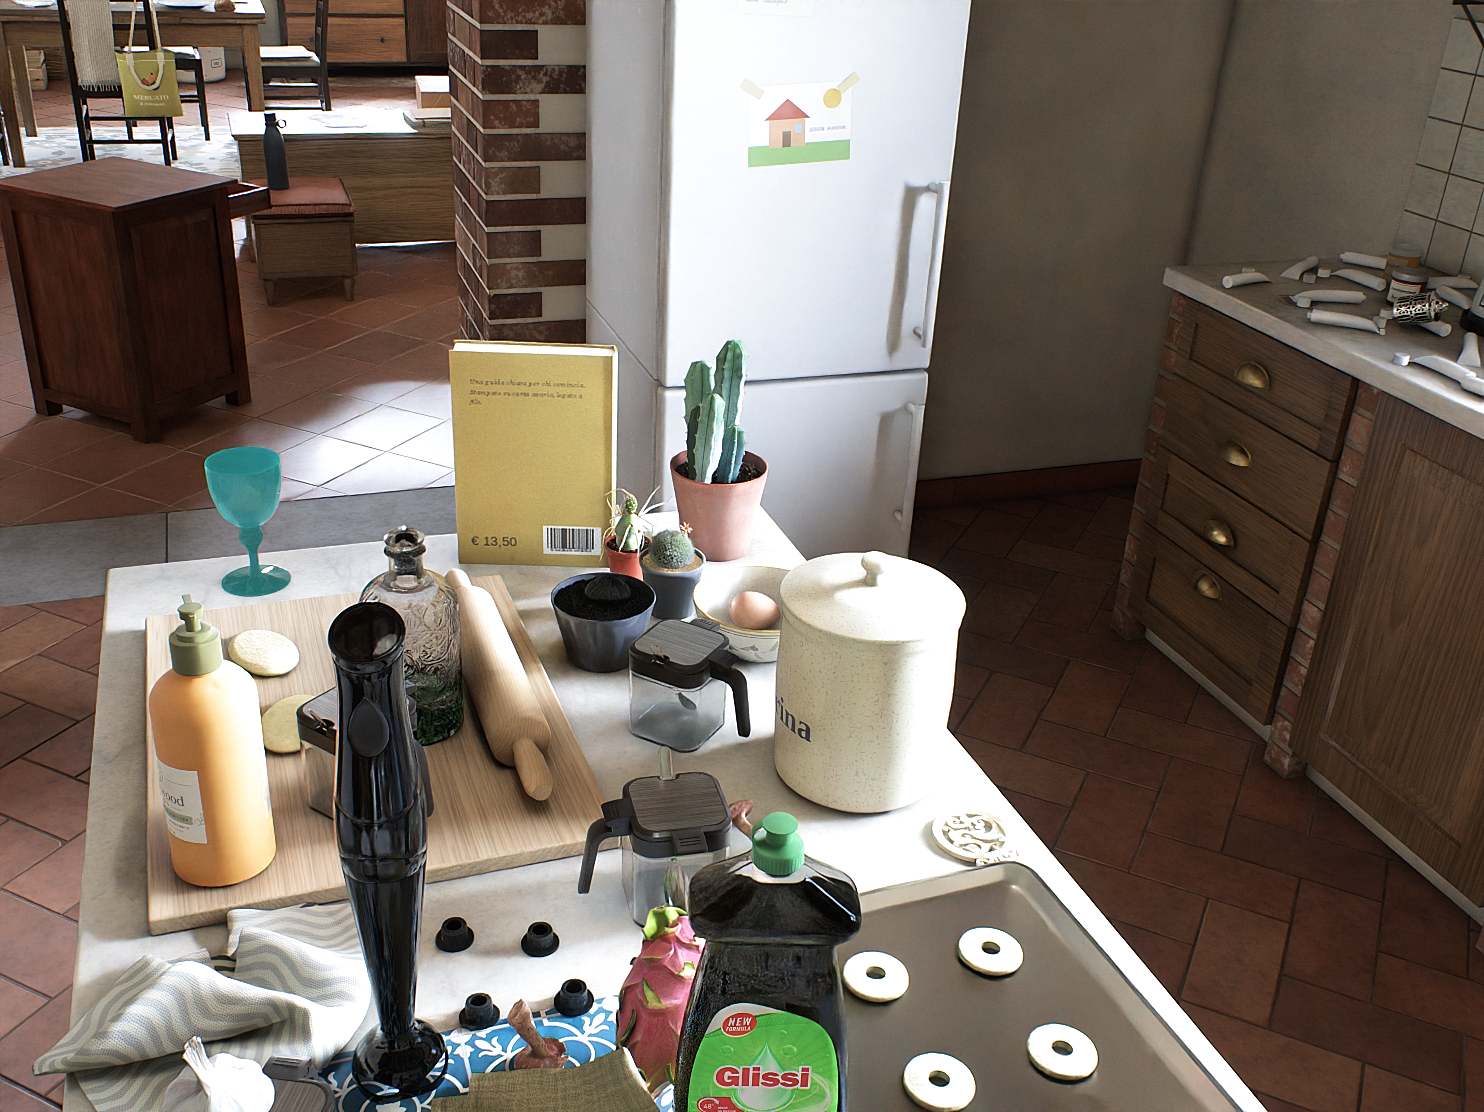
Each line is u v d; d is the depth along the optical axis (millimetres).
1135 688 3274
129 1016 988
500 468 1656
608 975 1111
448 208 6135
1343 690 2765
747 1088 904
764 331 2915
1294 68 3544
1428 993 2434
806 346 2962
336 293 5648
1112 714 3171
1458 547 2458
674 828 1120
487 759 1327
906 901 1197
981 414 4032
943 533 3959
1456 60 3073
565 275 3446
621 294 3121
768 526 1844
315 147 5849
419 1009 1070
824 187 2820
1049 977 1131
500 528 1691
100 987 1074
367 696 851
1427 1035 2346
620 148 2999
